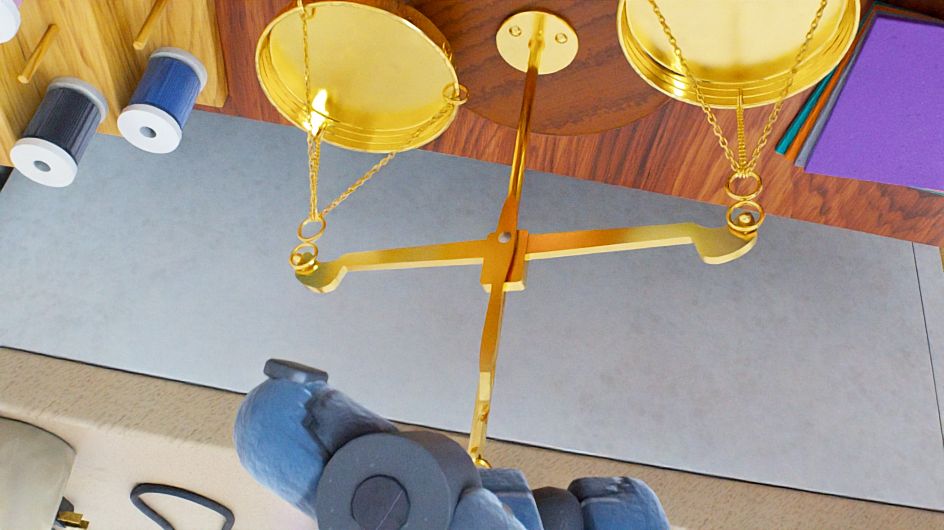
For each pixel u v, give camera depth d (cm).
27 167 40.5
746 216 26.2
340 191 55.7
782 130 44.0
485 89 39.8
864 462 49.4
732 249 26.3
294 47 37.1
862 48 37.5
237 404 47.1
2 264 50.1
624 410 49.6
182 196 54.1
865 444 50.0
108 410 46.0
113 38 40.8
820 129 42.1
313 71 38.1
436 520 10.6
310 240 32.1
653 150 46.5
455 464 11.4
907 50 37.1
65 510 57.2
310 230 53.8
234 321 49.8
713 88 35.4
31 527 44.7
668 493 47.1
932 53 37.0
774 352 52.8
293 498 11.4
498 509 11.1
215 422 46.4
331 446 11.2
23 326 48.1
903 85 38.7
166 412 46.4
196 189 54.6
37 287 49.5
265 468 11.4
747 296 54.8
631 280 54.5
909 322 55.2
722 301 54.4
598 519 14.1
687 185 48.4
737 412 50.3
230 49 44.7
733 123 44.1
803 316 54.5
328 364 49.1
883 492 48.5
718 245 26.6
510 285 28.3
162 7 40.3
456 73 36.3
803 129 42.8
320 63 37.7
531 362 50.6
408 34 35.7
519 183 32.4
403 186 56.5
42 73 41.6
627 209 57.6
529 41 36.8
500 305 27.6
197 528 58.0
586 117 40.4
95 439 46.9
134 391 46.8
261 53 36.4
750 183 47.5
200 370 47.9
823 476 48.6
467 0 35.9
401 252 30.6
